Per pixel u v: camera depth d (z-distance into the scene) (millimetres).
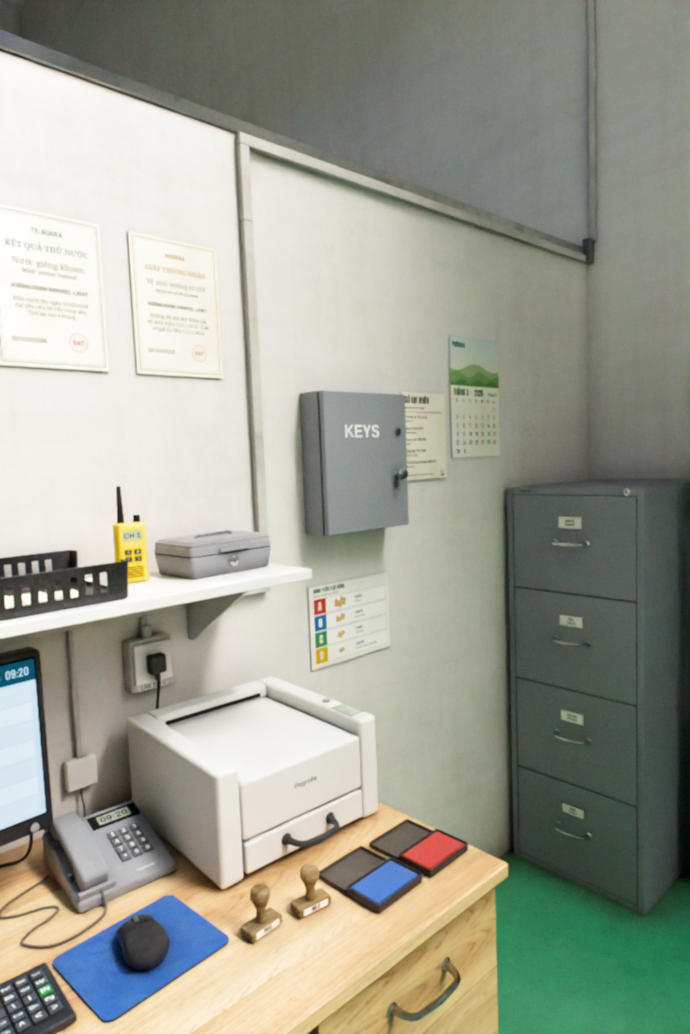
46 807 1157
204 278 1514
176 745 1223
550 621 2236
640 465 2597
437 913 1052
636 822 2078
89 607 1075
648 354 2540
